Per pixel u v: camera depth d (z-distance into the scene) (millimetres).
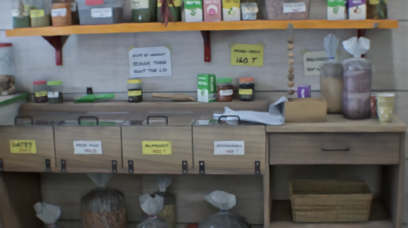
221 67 2965
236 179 3044
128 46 3006
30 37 3062
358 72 2549
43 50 3064
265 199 2567
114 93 3054
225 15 2745
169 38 2975
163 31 2973
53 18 2799
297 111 2557
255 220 3066
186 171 2588
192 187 3079
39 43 3061
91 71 3050
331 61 2892
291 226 2640
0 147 2683
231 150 2551
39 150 2660
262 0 2890
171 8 2821
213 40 2950
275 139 2517
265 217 2580
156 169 2606
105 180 2923
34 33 2794
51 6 2810
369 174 2957
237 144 2544
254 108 2843
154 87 3022
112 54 3023
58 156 2653
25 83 3104
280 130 2498
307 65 2909
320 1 2856
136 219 3145
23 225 2951
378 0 2534
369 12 2727
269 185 2613
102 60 3034
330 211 2781
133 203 3133
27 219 3001
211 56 2963
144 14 2840
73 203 3175
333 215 2657
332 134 2485
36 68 3084
